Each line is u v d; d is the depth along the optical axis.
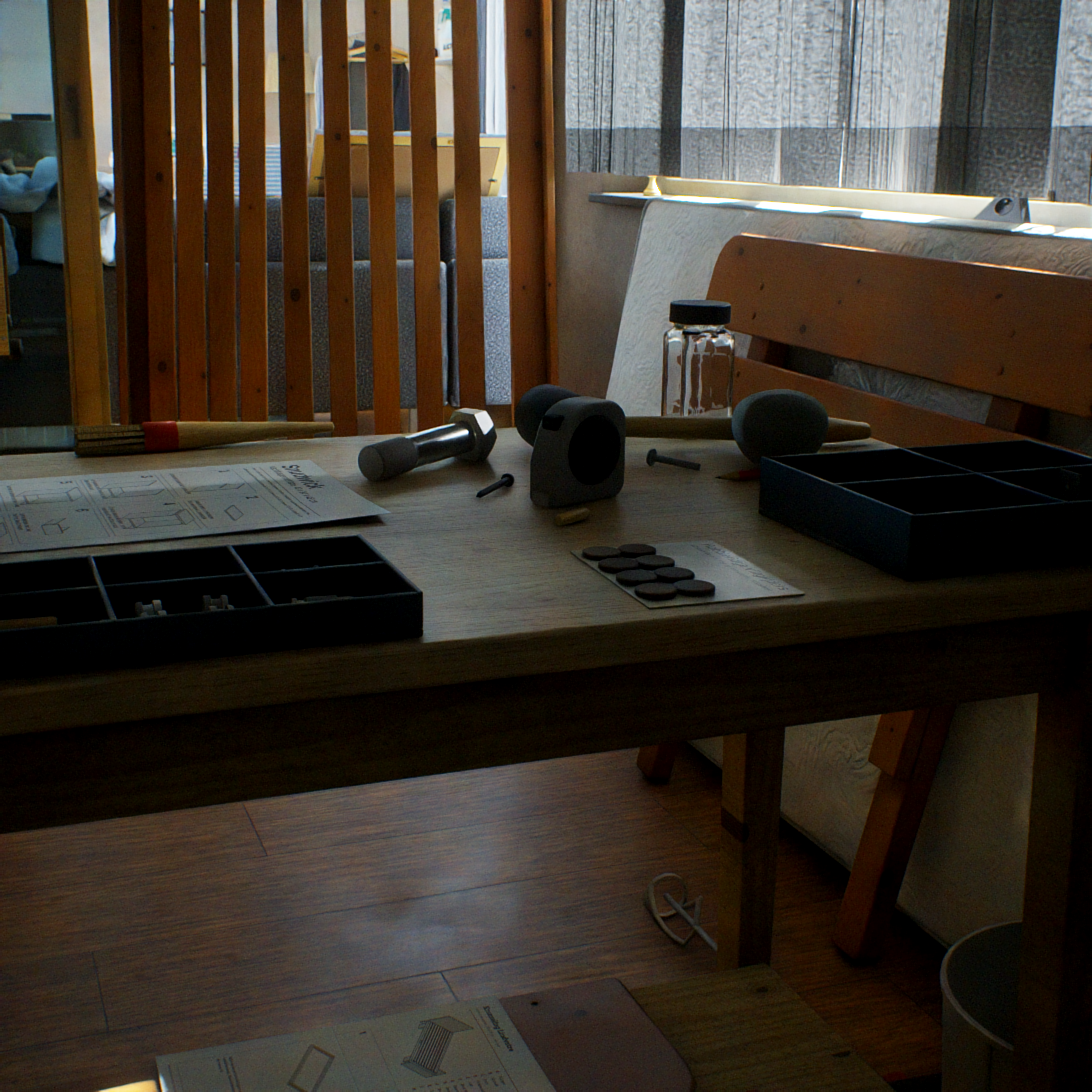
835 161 2.405
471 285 3.415
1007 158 2.054
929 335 1.954
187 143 3.315
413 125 3.387
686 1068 1.289
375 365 3.388
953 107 2.073
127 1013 1.800
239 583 0.813
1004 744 1.831
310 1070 1.277
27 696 0.713
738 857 1.483
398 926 2.007
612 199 3.363
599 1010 1.373
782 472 1.027
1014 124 2.043
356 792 2.415
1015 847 1.795
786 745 2.260
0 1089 1.653
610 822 2.322
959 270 1.921
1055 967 1.048
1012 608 0.909
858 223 2.253
